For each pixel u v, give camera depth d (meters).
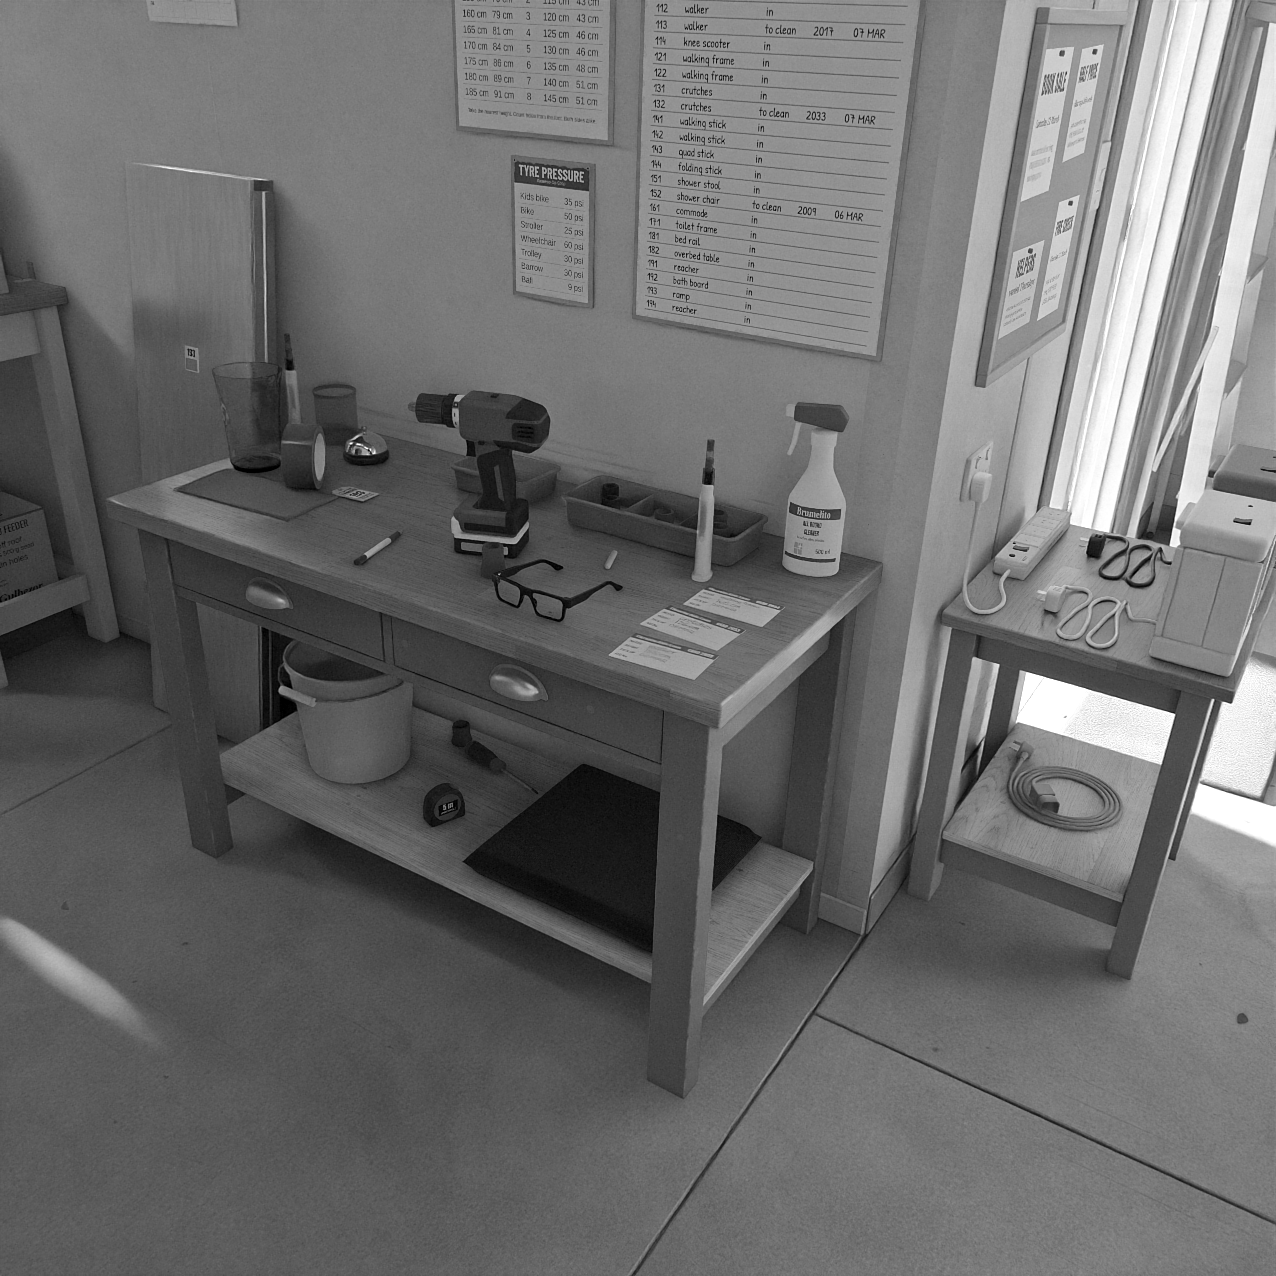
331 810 2.240
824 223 1.754
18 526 2.951
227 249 2.334
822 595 1.797
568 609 1.729
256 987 2.070
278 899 2.272
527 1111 1.856
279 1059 1.932
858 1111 1.875
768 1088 1.909
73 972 2.089
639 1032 2.005
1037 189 1.833
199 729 2.240
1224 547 1.786
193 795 2.324
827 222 1.751
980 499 1.982
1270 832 2.560
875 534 1.909
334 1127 1.819
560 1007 2.049
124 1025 1.986
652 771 1.661
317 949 2.156
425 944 2.176
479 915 2.249
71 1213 1.681
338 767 2.294
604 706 1.660
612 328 2.025
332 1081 1.896
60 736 2.743
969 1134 1.844
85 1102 1.848
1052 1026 2.047
